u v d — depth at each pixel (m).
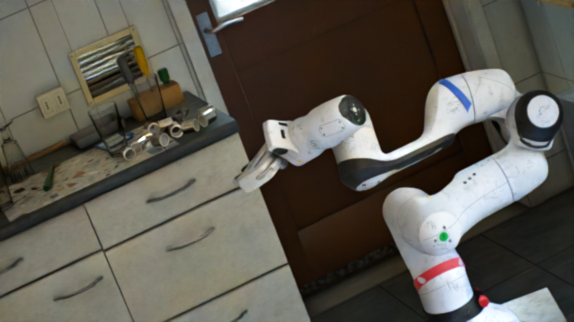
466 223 3.190
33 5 4.791
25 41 4.803
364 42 5.351
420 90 5.453
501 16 5.309
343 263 5.471
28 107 4.846
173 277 4.554
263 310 4.666
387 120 5.435
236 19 5.114
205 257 4.574
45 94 4.821
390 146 5.458
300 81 5.304
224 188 4.552
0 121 4.826
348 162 3.198
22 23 4.789
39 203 4.410
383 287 5.306
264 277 4.648
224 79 5.201
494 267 5.134
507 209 5.547
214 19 5.150
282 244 5.382
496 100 3.264
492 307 3.305
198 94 5.018
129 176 4.421
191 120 4.508
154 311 4.555
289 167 5.351
